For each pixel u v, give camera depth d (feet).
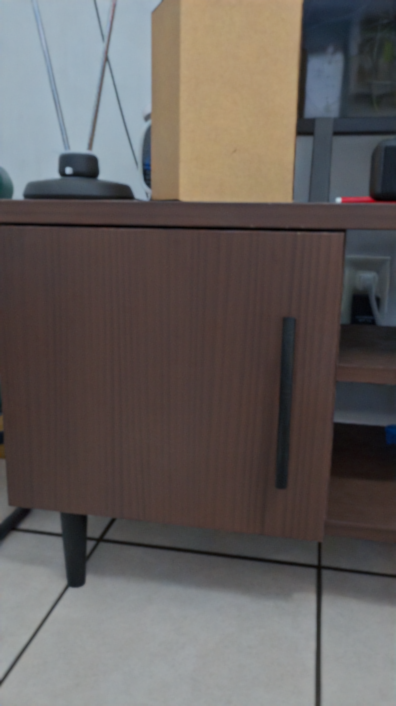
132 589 2.490
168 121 2.027
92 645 2.163
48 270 2.036
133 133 3.217
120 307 2.014
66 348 2.086
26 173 3.383
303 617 2.332
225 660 2.100
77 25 3.150
